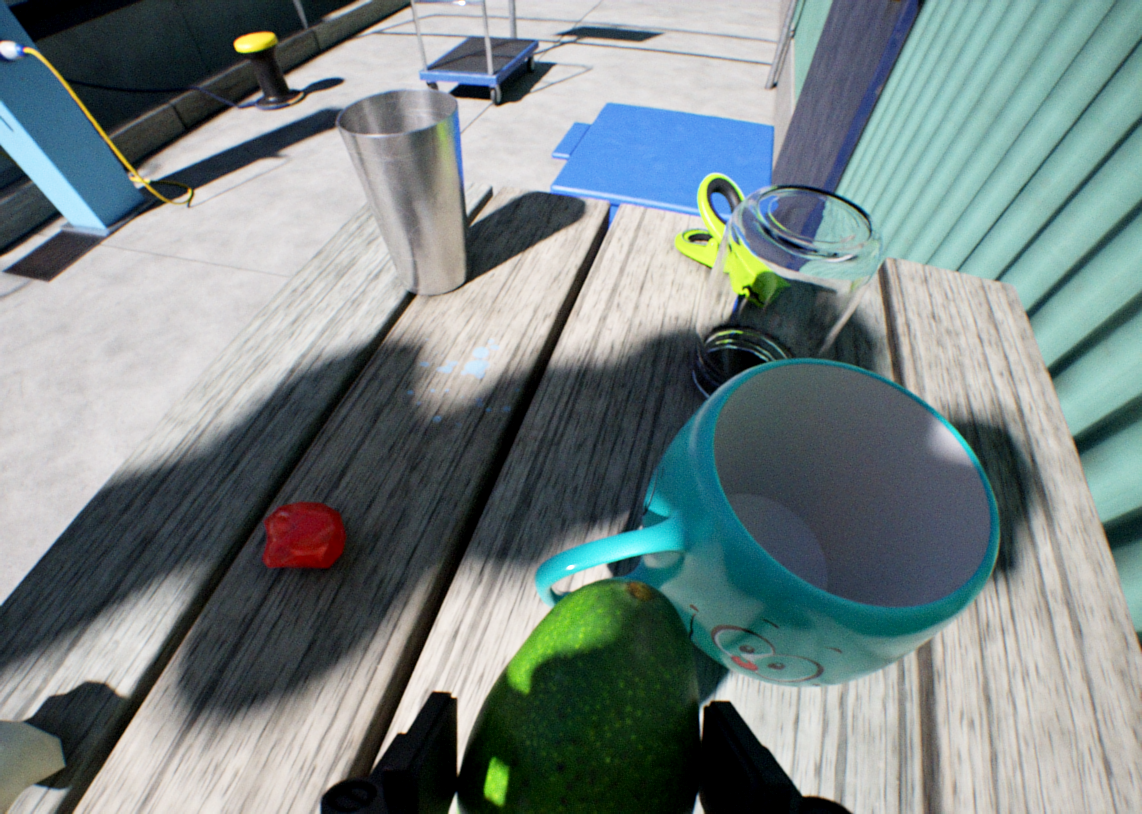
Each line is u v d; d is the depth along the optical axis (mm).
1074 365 308
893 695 204
